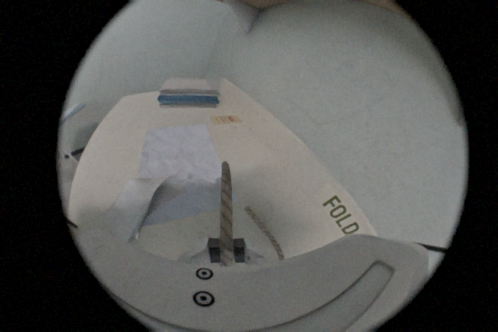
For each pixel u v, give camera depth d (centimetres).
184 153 25.6
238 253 7.0
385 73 10.6
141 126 24.1
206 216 18.1
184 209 17.0
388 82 10.9
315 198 28.5
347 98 19.8
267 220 22.1
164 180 16.5
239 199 23.4
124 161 15.1
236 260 6.9
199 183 22.1
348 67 16.9
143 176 16.4
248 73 45.7
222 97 63.0
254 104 42.6
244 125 46.4
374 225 16.7
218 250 6.6
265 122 39.5
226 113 48.8
